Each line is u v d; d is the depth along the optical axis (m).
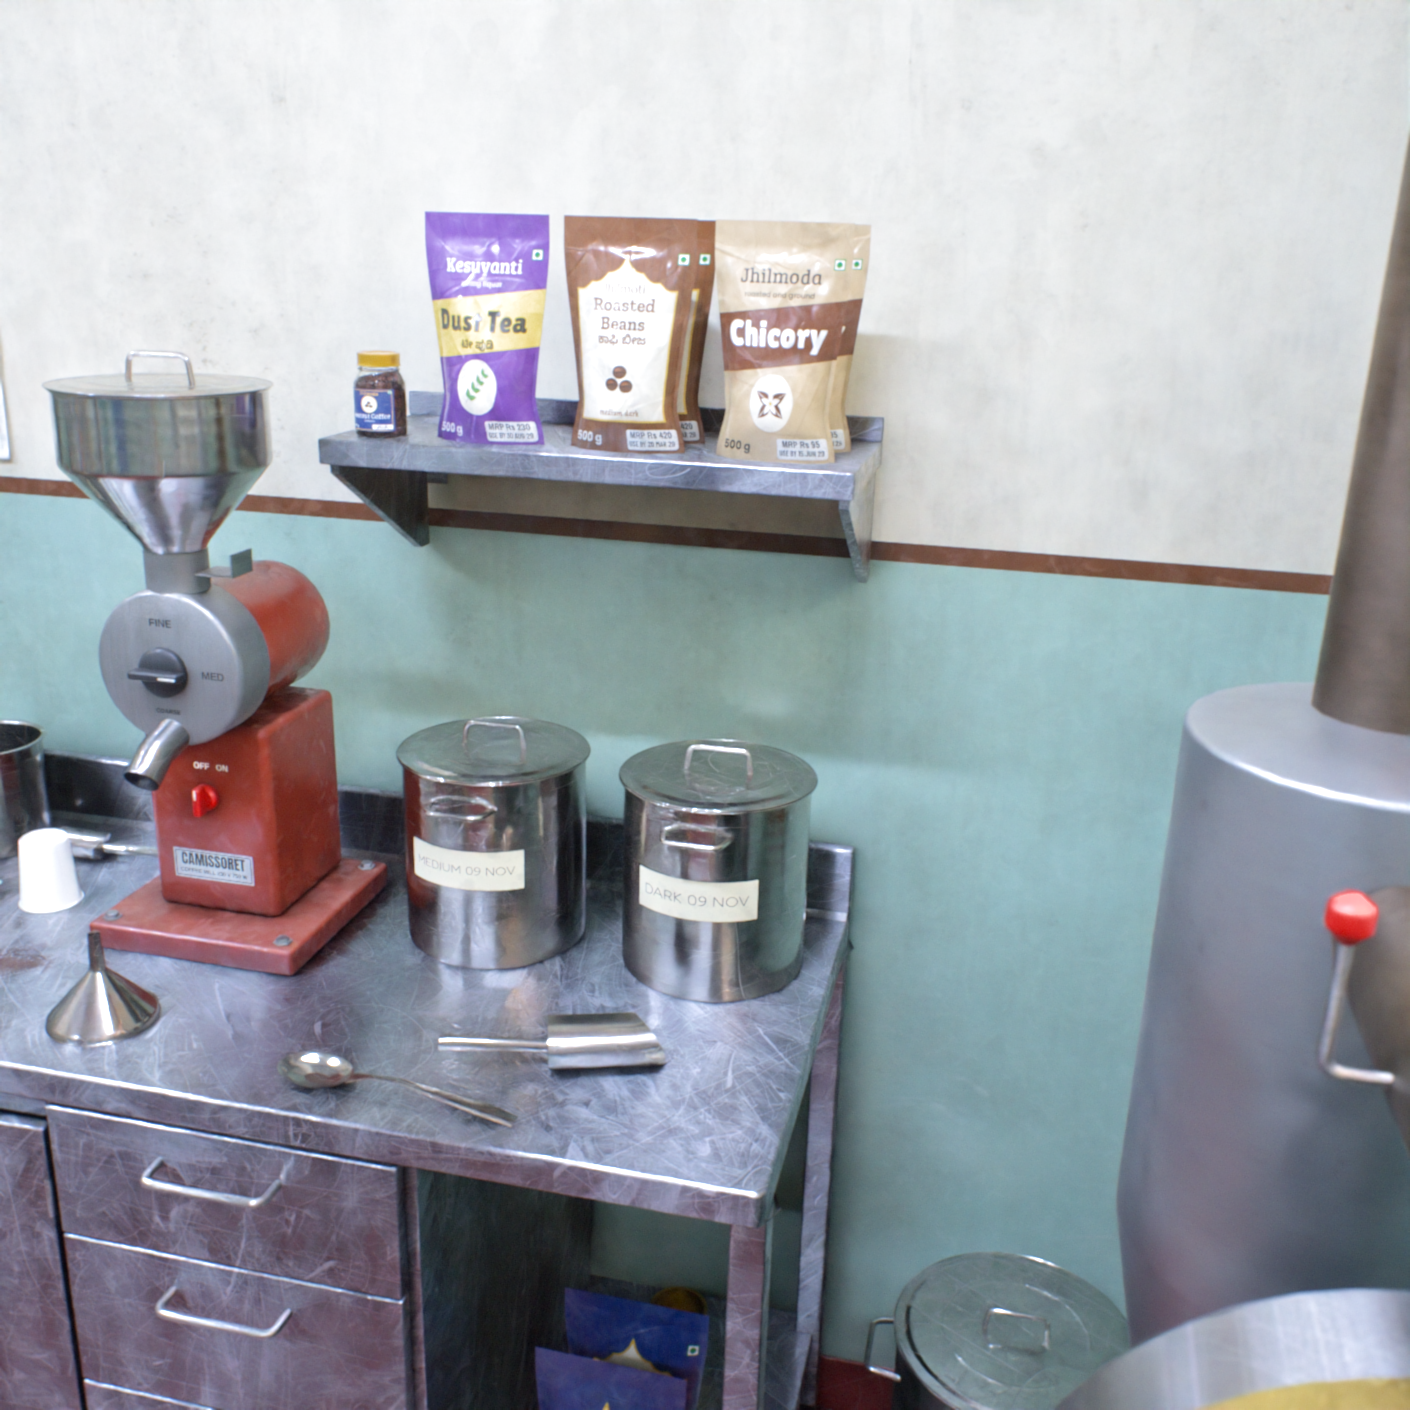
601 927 1.851
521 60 1.685
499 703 1.950
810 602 1.804
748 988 1.677
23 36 1.818
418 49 1.708
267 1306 1.532
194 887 1.782
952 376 1.680
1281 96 1.514
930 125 1.603
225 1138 1.475
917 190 1.627
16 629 2.098
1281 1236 0.940
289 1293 1.519
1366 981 0.787
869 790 1.863
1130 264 1.598
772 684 1.849
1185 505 1.663
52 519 2.026
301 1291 1.514
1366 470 0.882
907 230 1.642
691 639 1.856
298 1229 1.488
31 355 1.954
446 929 1.728
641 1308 1.729
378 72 1.728
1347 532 0.905
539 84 1.688
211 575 1.593
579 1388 1.645
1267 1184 0.936
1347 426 1.597
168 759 1.610
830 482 1.482
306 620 1.768
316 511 1.926
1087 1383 0.736
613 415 1.541
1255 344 1.593
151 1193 1.521
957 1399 1.696
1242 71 1.516
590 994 1.687
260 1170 1.476
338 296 1.826
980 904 1.875
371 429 1.609
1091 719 1.766
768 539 1.792
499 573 1.891
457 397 1.580
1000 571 1.736
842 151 1.633
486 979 1.714
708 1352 2.049
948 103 1.592
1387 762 0.870
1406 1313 0.669
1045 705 1.774
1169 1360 0.701
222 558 1.981
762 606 1.820
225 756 1.712
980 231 1.624
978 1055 1.943
